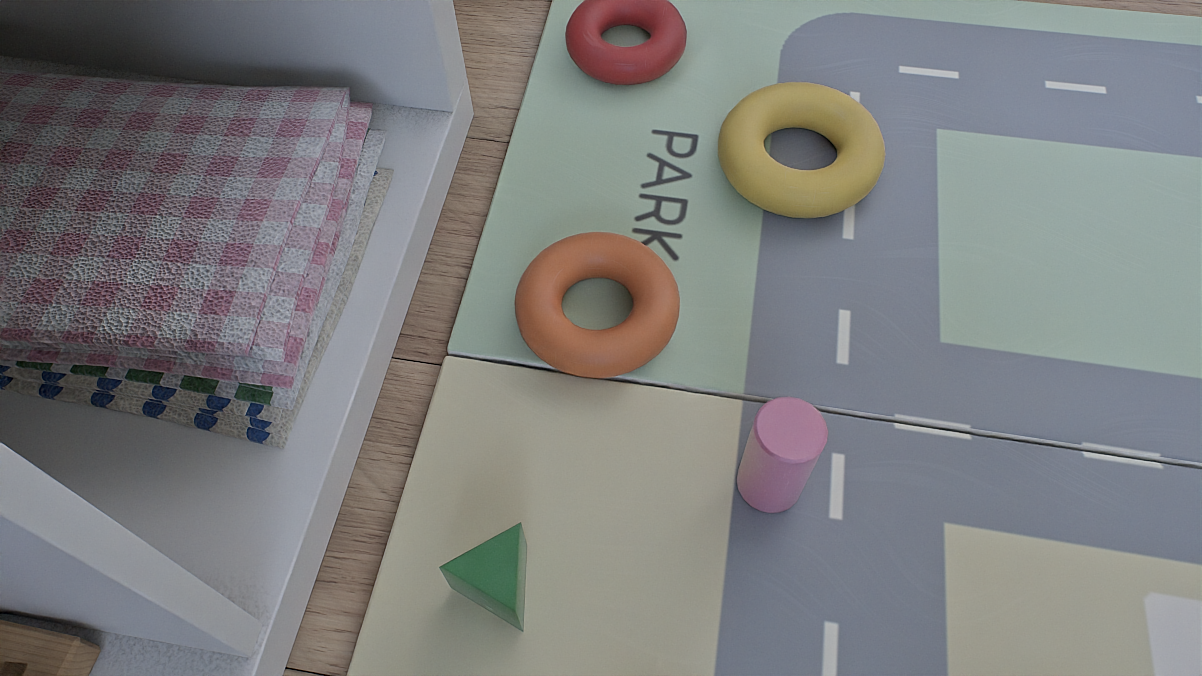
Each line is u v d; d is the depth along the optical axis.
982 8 0.670
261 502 0.453
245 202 0.479
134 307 0.445
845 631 0.441
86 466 0.465
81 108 0.518
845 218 0.572
